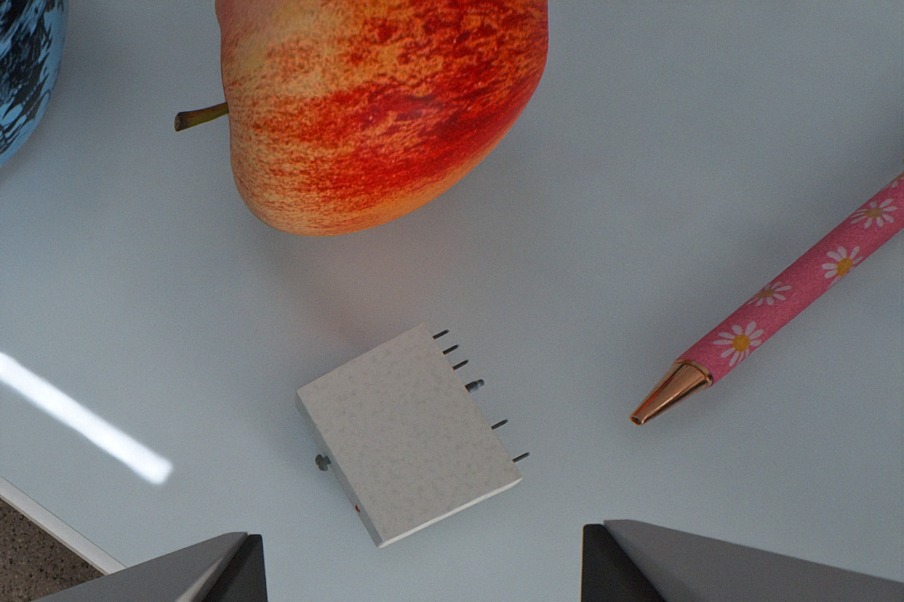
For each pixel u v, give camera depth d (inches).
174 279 9.04
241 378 8.64
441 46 5.80
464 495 7.18
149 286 9.11
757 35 7.76
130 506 8.76
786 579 2.21
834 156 7.41
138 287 9.15
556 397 7.74
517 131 8.25
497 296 8.04
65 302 9.38
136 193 9.34
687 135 7.79
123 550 8.70
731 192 7.60
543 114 8.20
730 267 7.50
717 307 7.48
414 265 8.32
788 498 7.08
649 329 7.61
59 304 9.39
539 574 7.54
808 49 7.61
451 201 8.32
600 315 7.75
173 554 3.57
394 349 7.55
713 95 7.78
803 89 7.57
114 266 9.27
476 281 8.12
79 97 9.77
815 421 7.12
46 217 9.63
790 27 7.69
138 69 9.60
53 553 40.21
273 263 8.75
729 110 7.72
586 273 7.84
